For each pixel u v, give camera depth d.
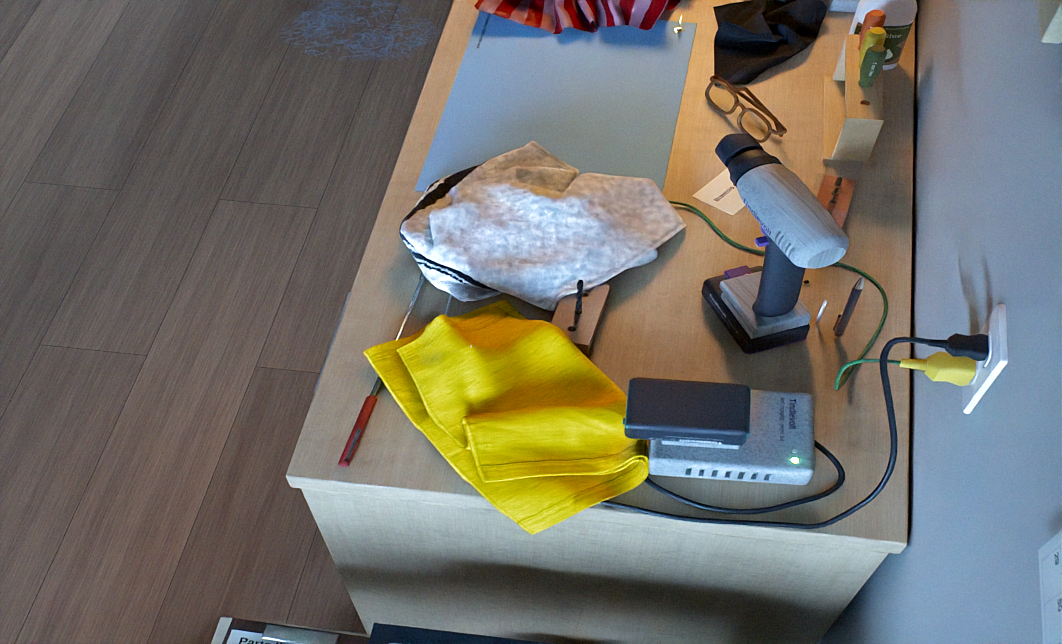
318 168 2.699
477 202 1.478
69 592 2.115
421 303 1.462
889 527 1.285
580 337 1.401
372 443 1.349
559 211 1.463
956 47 1.478
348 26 2.975
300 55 2.915
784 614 1.536
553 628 1.727
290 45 2.936
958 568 1.097
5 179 2.686
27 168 2.705
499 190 1.499
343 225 2.601
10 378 2.377
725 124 1.635
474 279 1.457
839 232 1.205
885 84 1.678
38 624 2.081
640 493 1.310
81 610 2.095
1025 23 1.183
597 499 1.295
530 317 1.449
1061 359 0.920
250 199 2.647
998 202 1.171
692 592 1.504
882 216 1.538
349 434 1.356
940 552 1.166
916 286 1.475
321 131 2.766
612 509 1.299
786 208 1.218
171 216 2.619
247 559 2.149
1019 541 0.945
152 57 2.915
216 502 2.215
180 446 2.285
